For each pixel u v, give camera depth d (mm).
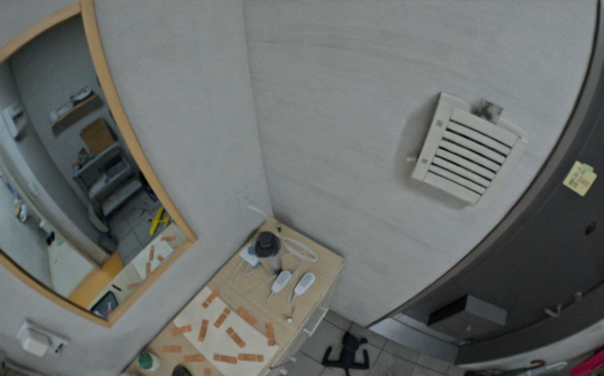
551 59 129
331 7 293
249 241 802
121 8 176
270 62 444
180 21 283
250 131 602
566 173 262
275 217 935
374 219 573
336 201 622
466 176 310
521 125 222
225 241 701
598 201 192
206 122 457
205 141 478
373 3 253
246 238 813
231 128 534
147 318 461
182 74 349
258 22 385
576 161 228
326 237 786
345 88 389
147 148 351
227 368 458
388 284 748
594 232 217
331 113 446
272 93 503
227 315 585
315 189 644
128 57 239
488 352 728
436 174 356
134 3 190
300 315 601
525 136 216
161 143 376
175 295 554
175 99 363
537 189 242
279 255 620
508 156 240
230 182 616
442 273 535
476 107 252
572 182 254
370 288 854
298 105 483
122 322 375
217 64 408
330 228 731
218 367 456
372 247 659
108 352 321
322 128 486
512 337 615
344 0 273
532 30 128
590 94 94
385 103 362
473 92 252
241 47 437
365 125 417
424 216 462
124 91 262
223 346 508
